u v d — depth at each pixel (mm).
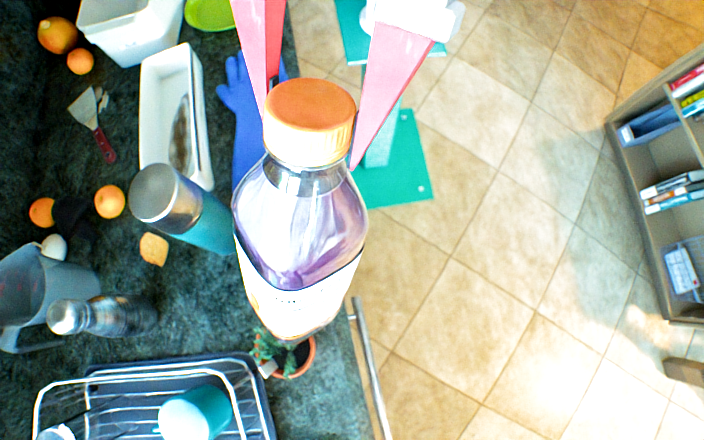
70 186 596
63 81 656
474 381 1358
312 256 188
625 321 1390
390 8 101
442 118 1609
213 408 429
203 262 562
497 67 1677
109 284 553
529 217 1505
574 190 1531
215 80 638
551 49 1716
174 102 626
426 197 1512
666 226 1368
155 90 618
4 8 595
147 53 628
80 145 616
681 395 1305
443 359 1381
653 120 1381
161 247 562
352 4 748
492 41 1716
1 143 538
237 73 621
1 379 469
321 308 261
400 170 1539
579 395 1324
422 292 1441
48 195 593
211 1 684
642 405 1300
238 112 598
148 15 527
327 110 146
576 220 1502
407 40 109
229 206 582
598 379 1336
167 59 594
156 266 561
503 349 1384
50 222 552
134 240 571
